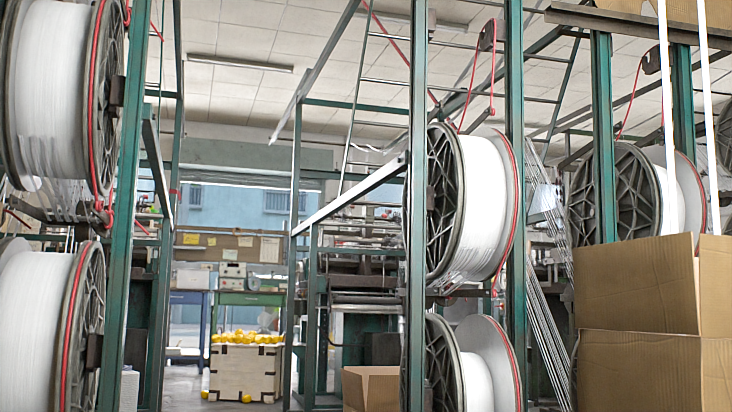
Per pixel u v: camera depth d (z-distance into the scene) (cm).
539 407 447.6
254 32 673.8
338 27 282.2
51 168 135.8
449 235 170.7
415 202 173.1
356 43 695.7
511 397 161.8
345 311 419.1
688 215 188.3
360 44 698.1
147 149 170.6
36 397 117.5
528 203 295.5
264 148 990.3
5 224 913.9
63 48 126.5
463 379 158.3
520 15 190.7
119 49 157.6
